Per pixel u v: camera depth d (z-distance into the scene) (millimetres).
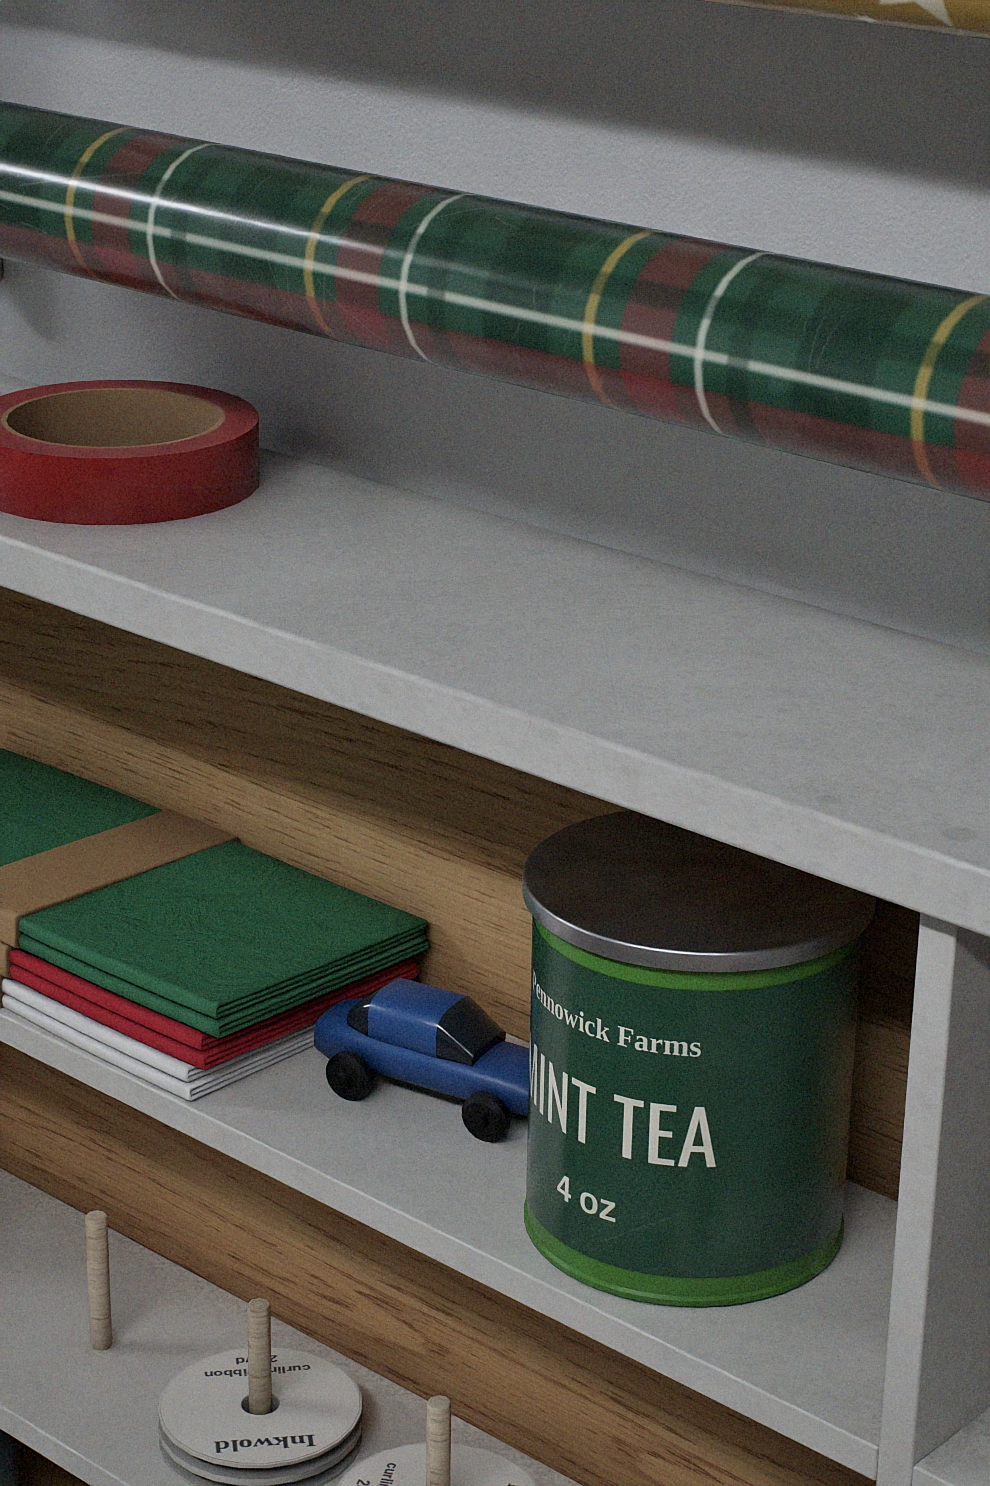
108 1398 1183
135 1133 1272
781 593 961
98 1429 1164
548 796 1047
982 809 796
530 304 825
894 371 749
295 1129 1025
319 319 889
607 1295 930
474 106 993
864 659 904
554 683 880
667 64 934
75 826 1170
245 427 1045
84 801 1195
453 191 870
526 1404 1145
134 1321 1235
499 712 863
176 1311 1243
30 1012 1093
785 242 922
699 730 847
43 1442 1163
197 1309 1244
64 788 1208
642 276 804
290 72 1047
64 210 949
